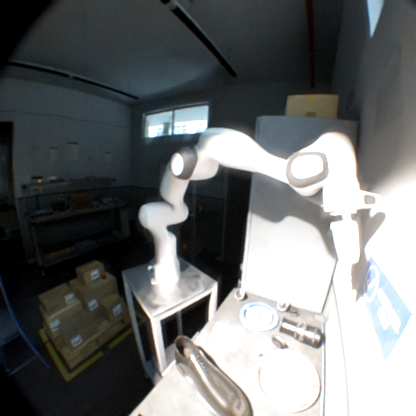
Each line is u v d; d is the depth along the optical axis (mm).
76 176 2777
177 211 806
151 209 736
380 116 422
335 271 796
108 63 1786
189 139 3110
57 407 678
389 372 200
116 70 1995
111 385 1008
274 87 2363
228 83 2550
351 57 781
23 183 1908
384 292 299
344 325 490
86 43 1294
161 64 1989
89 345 1256
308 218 794
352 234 303
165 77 2358
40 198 2213
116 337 1448
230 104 2684
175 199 737
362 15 483
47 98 1948
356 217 606
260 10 1096
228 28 1352
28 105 1698
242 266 1063
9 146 2382
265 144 813
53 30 920
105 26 1133
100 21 1049
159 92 2910
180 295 787
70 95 2297
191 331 1707
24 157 1851
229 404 359
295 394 422
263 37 1441
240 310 789
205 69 2153
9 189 2526
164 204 794
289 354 550
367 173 530
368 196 337
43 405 630
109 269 2532
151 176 3662
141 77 2297
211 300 939
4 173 2391
